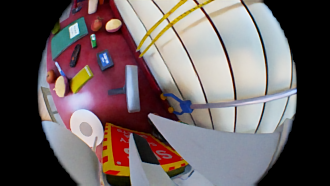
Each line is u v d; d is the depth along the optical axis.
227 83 0.170
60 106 0.122
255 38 0.065
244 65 0.116
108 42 0.307
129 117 0.366
